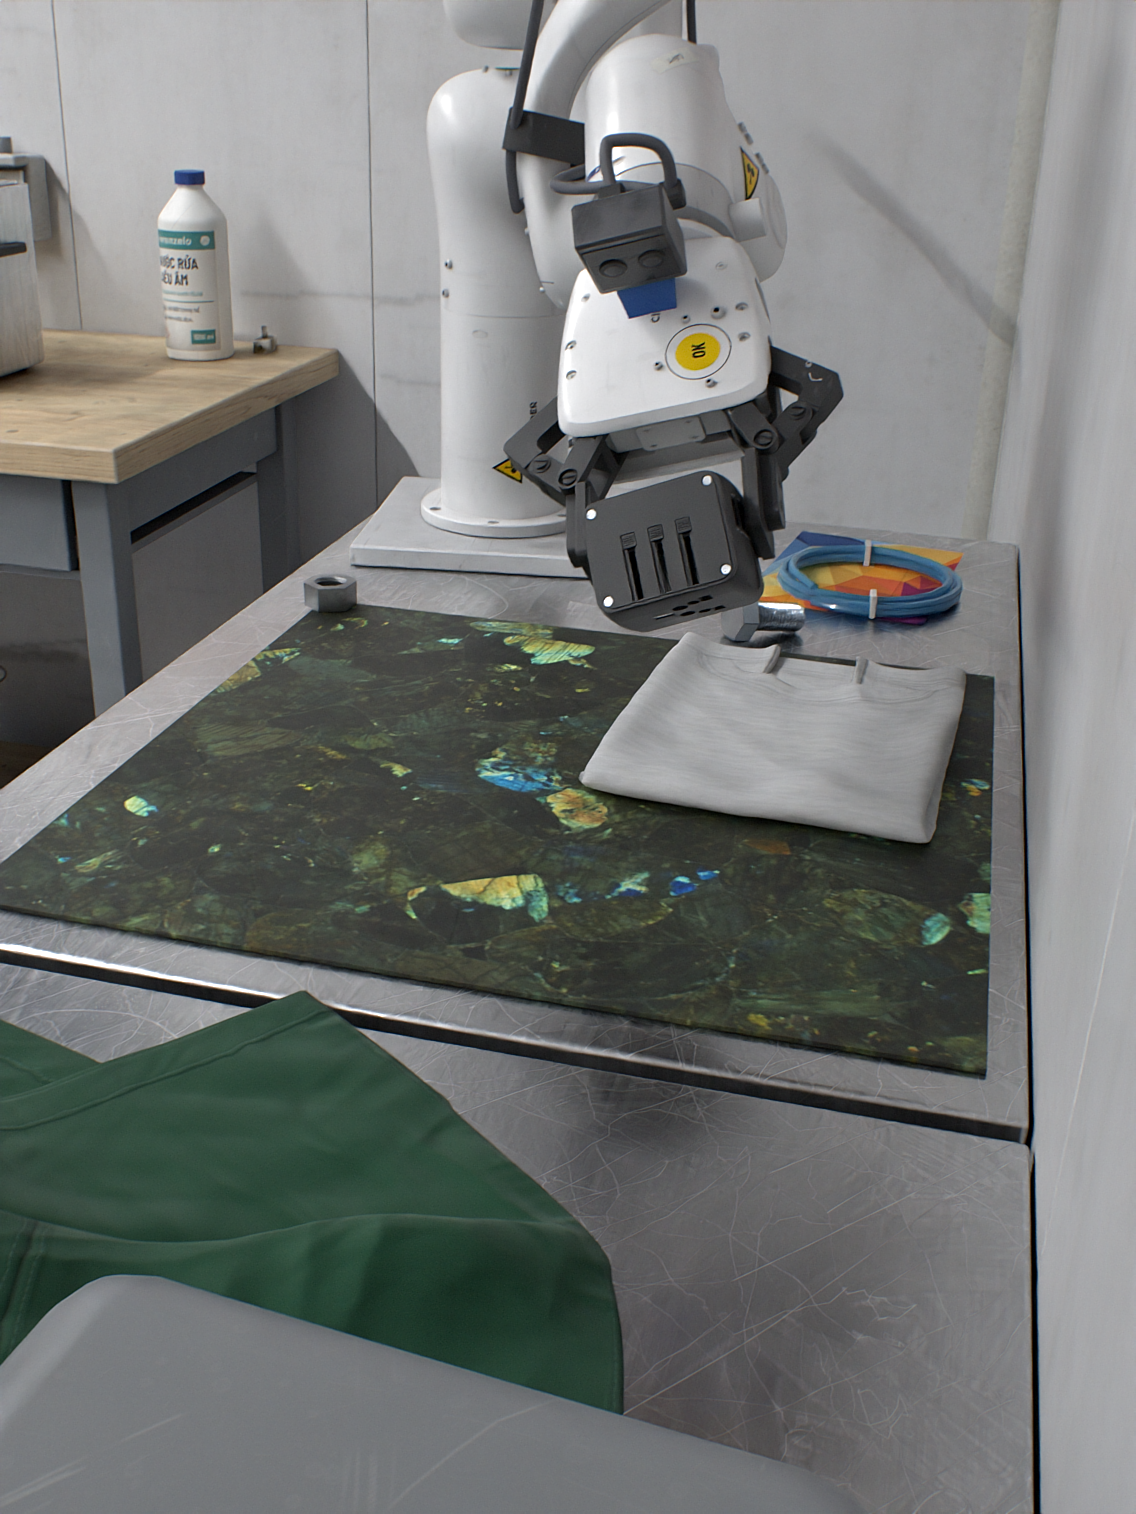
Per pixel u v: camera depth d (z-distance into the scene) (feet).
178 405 5.931
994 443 6.529
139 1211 1.627
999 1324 1.541
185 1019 1.981
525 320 3.570
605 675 3.065
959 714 2.906
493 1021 1.997
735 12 6.114
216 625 7.841
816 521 6.862
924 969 2.121
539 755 2.717
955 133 6.093
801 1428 1.418
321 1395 0.902
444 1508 0.834
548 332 3.611
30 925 2.176
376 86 6.577
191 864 2.331
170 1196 1.650
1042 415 3.699
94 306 7.307
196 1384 0.906
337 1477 0.850
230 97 6.749
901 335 6.455
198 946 2.140
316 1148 1.741
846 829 2.461
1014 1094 1.884
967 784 2.657
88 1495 0.834
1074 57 4.302
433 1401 0.901
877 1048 1.951
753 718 2.811
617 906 2.253
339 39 6.535
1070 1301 1.361
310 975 2.082
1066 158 4.070
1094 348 2.450
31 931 2.162
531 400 3.654
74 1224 1.595
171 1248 1.528
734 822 2.505
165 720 2.831
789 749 2.696
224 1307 0.974
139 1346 0.931
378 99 6.596
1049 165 5.140
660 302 2.373
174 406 5.914
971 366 6.434
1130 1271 1.097
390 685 2.989
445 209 3.516
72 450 5.333
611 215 2.239
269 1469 0.853
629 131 2.520
